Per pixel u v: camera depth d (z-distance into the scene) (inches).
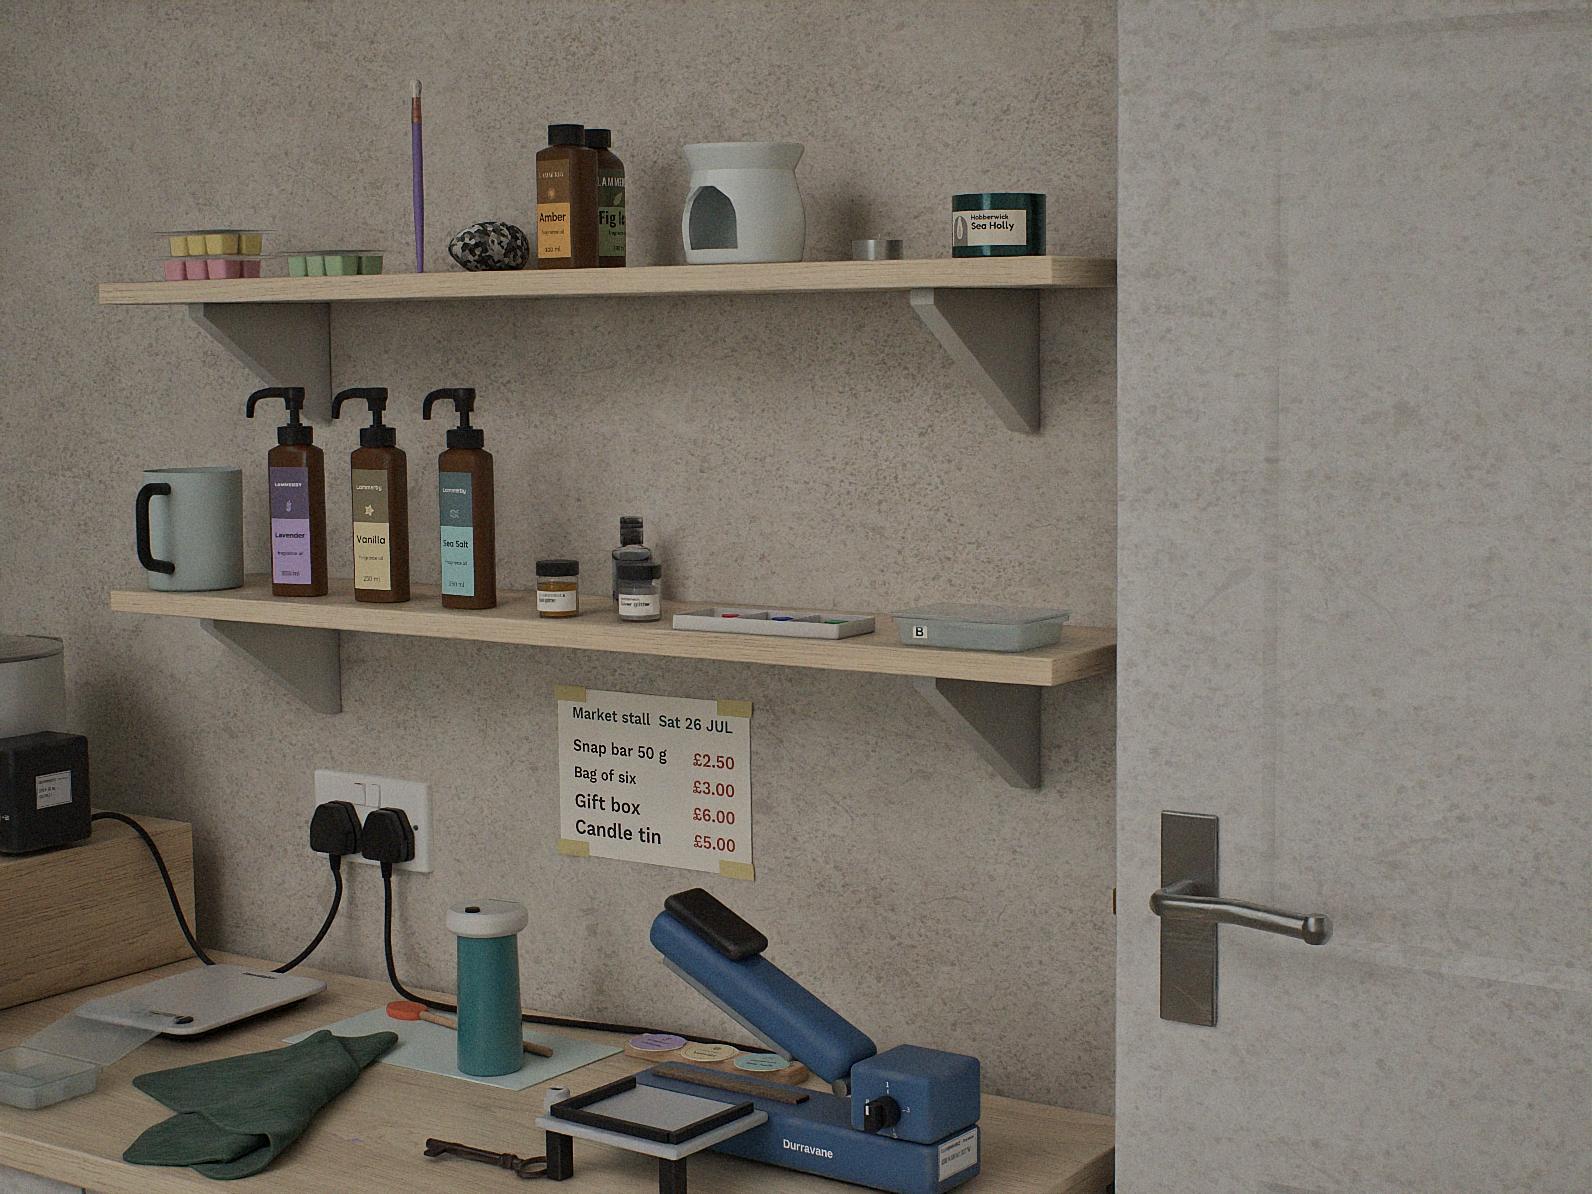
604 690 88.59
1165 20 67.84
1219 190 67.43
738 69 82.94
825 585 82.93
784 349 82.96
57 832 92.77
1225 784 68.98
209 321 89.45
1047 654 71.10
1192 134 67.72
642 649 78.24
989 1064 81.11
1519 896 64.66
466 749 92.52
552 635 80.22
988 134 77.94
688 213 76.83
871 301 80.90
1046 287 74.72
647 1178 72.64
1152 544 69.54
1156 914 67.99
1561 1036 64.32
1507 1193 65.52
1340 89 65.38
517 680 90.81
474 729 92.20
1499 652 64.36
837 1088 71.77
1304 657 67.55
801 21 81.39
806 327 82.39
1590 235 62.05
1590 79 61.72
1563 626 63.36
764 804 85.16
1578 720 63.37
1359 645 66.47
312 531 88.21
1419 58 64.24
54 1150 75.95
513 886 91.86
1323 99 65.68
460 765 92.76
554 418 88.71
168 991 90.99
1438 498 64.88
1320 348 66.39
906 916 82.37
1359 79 65.11
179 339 99.02
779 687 84.36
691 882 87.23
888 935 82.83
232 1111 77.77
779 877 85.09
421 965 94.83
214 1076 82.60
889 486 81.18
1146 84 68.33
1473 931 65.59
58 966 93.26
